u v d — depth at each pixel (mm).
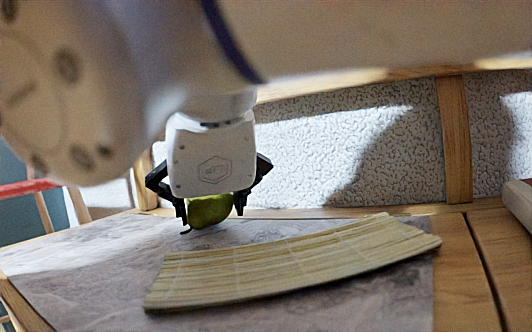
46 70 68
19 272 254
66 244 377
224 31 87
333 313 172
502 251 189
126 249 348
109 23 64
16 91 76
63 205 897
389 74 354
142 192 626
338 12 77
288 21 82
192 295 197
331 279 204
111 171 92
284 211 480
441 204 364
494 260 181
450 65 314
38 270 267
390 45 85
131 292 226
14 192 439
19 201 740
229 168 336
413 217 329
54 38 61
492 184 343
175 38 85
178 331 168
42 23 58
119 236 413
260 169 389
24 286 219
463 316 133
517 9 58
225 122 297
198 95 122
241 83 114
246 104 275
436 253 228
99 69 67
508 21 63
